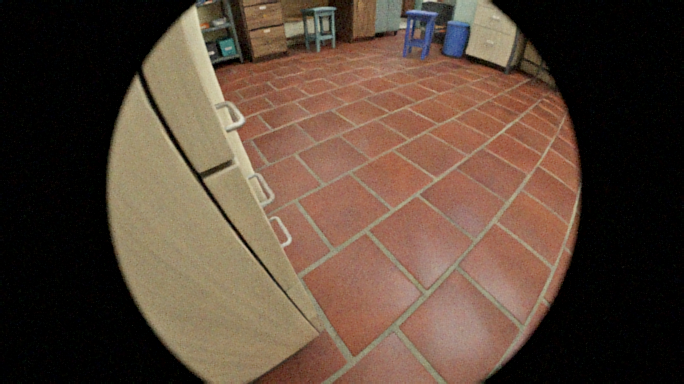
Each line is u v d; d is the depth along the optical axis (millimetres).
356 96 1434
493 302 529
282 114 1272
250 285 150
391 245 663
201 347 162
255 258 141
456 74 1802
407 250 650
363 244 666
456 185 838
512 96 1507
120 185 61
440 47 2589
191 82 62
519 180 854
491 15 1686
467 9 1993
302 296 237
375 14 2517
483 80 1727
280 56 2233
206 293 124
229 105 307
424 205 771
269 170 917
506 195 796
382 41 2747
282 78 1730
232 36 2196
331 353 466
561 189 812
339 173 897
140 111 54
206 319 141
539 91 1666
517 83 1747
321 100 1398
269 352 297
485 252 634
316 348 474
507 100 1444
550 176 871
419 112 1268
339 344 481
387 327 504
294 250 656
